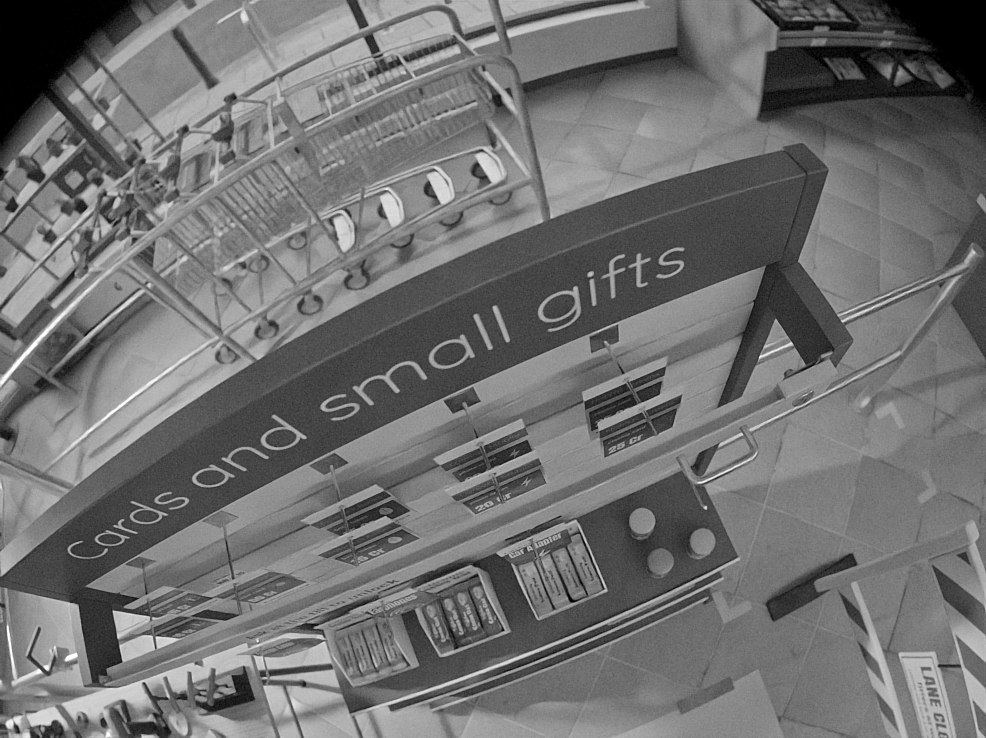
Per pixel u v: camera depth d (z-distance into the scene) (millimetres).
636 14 2227
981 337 1690
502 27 1288
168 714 1166
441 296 381
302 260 2524
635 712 1671
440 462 549
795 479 1784
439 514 844
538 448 752
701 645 1694
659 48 2504
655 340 596
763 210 395
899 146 2121
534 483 600
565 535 765
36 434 2728
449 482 742
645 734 1638
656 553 1070
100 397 2618
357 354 395
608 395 554
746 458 480
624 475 482
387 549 617
